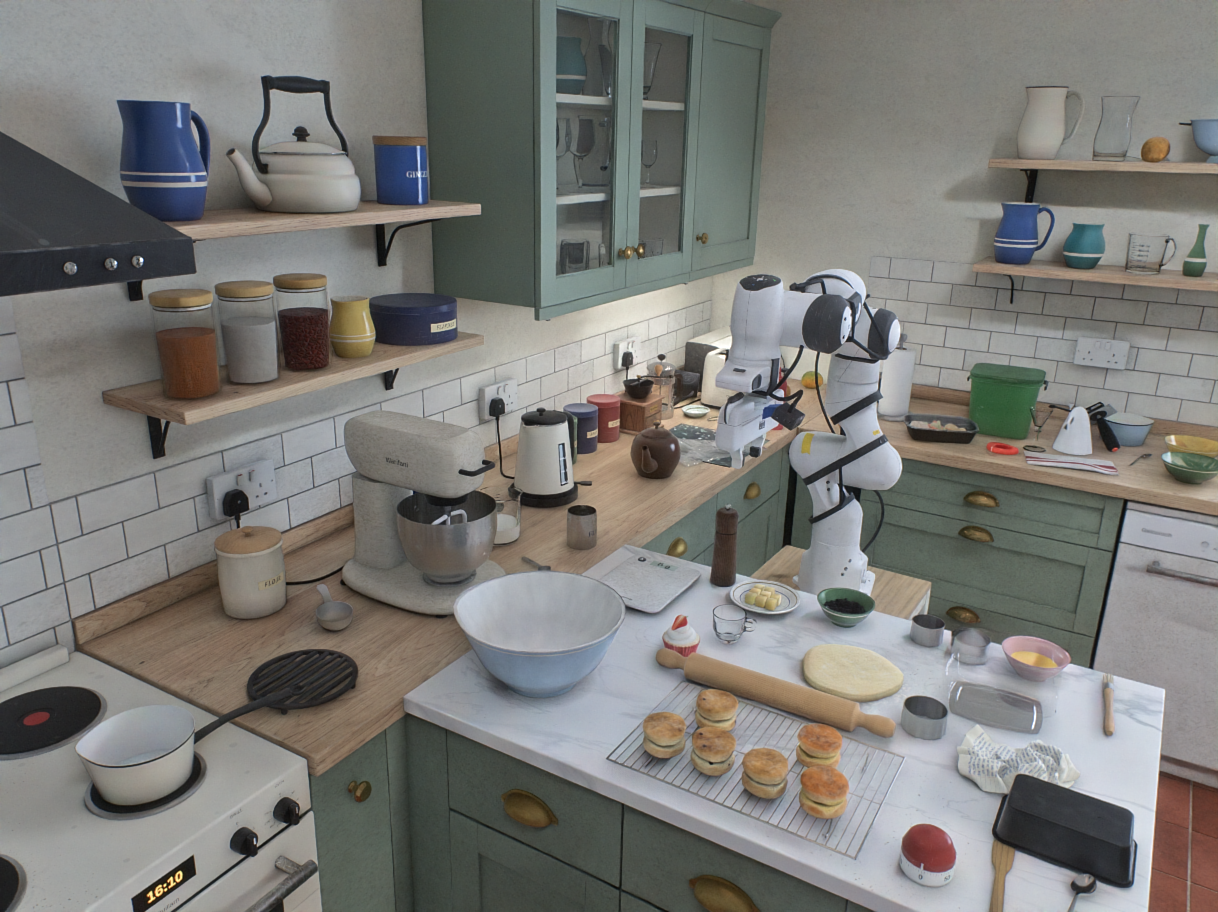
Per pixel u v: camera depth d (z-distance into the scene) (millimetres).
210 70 1764
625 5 2309
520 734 1504
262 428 2016
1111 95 2960
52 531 1658
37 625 1667
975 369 3084
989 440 3030
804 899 1299
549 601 1744
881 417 3225
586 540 2162
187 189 1570
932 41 3176
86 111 1588
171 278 1772
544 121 2116
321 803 1505
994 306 3284
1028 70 3056
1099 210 3057
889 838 1303
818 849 1279
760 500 3014
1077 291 3141
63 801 1354
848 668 1673
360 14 2039
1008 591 2938
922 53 3201
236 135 1834
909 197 3343
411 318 2082
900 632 1842
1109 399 3178
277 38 1874
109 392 1687
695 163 2780
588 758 1451
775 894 1323
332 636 1780
